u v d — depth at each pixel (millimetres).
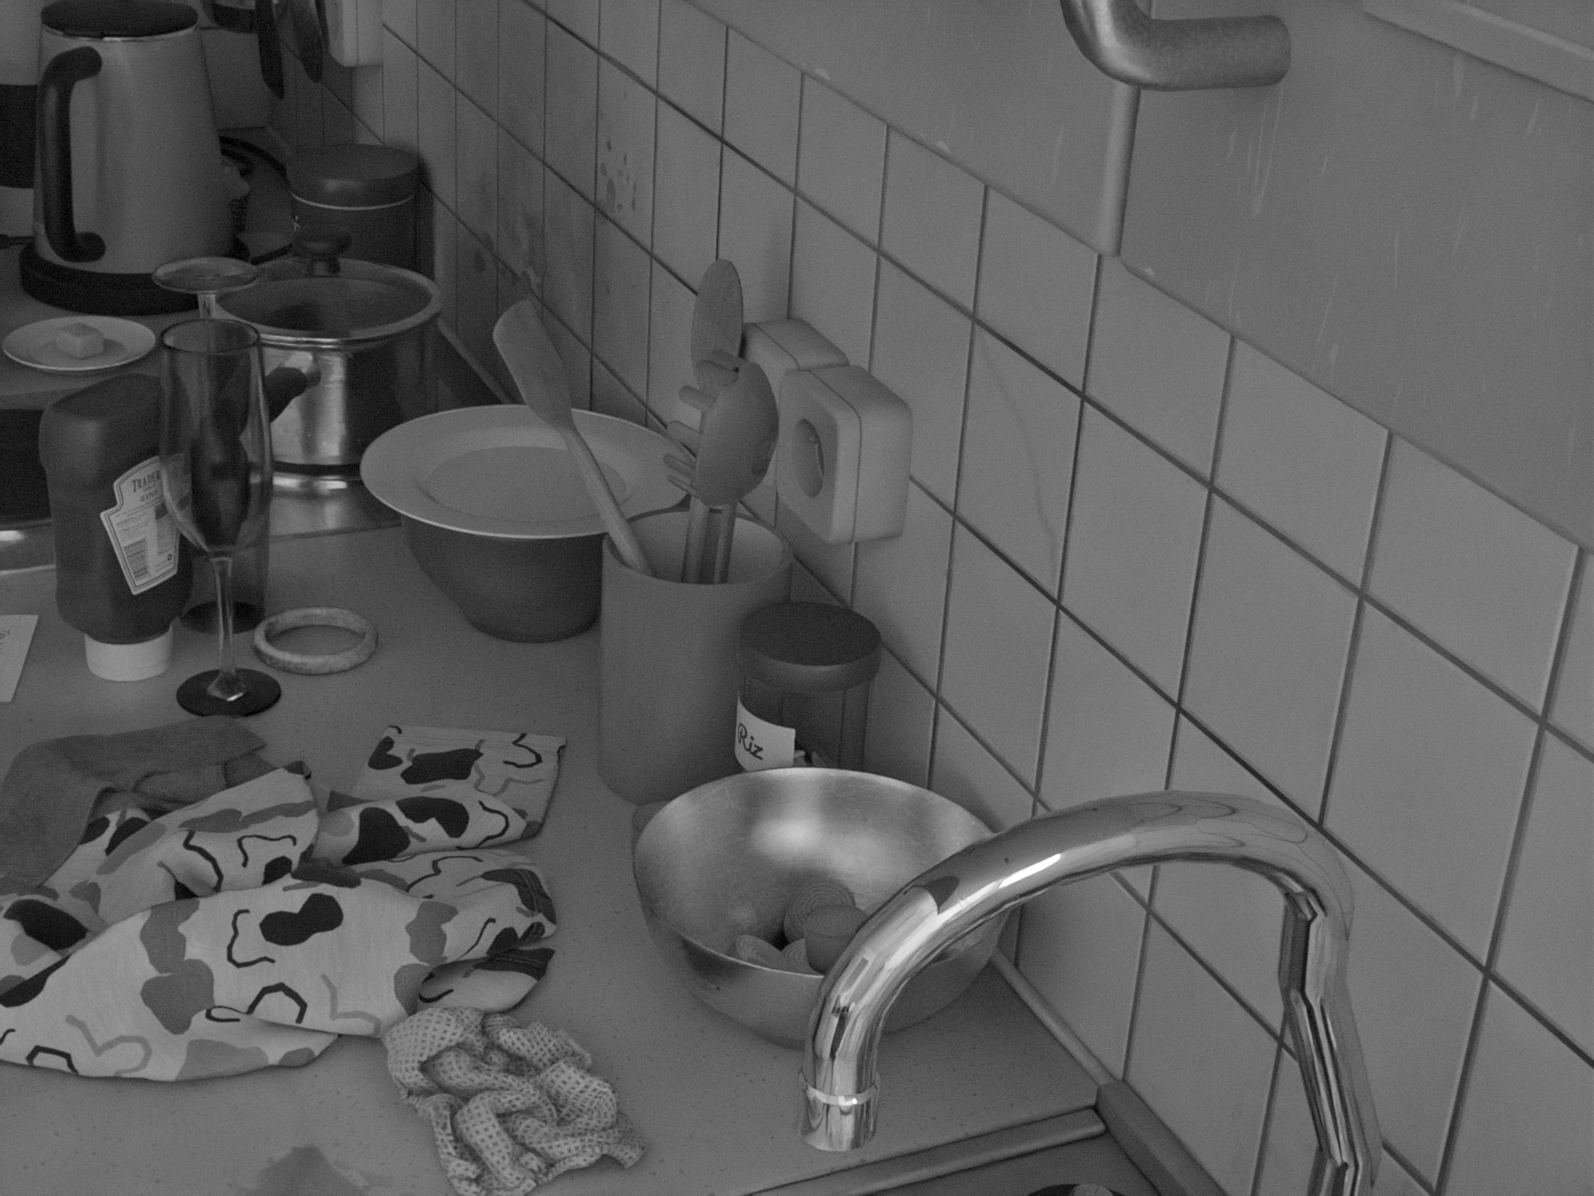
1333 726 912
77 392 1333
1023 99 421
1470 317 323
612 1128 1042
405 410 1643
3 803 1232
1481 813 840
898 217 1181
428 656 1433
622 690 1271
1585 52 295
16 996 1056
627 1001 1140
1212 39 345
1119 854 712
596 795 1304
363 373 1608
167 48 1857
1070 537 1072
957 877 699
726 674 1255
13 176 2019
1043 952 1149
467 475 1458
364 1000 1083
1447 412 329
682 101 1412
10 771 1251
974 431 1140
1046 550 1093
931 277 1158
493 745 1336
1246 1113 1005
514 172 1713
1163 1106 1066
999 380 1111
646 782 1285
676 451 1485
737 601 1238
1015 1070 1111
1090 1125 1079
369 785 1291
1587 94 296
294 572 1522
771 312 1337
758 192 1331
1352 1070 801
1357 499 880
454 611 1487
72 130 1862
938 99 449
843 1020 699
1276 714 945
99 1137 1032
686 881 1162
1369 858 903
